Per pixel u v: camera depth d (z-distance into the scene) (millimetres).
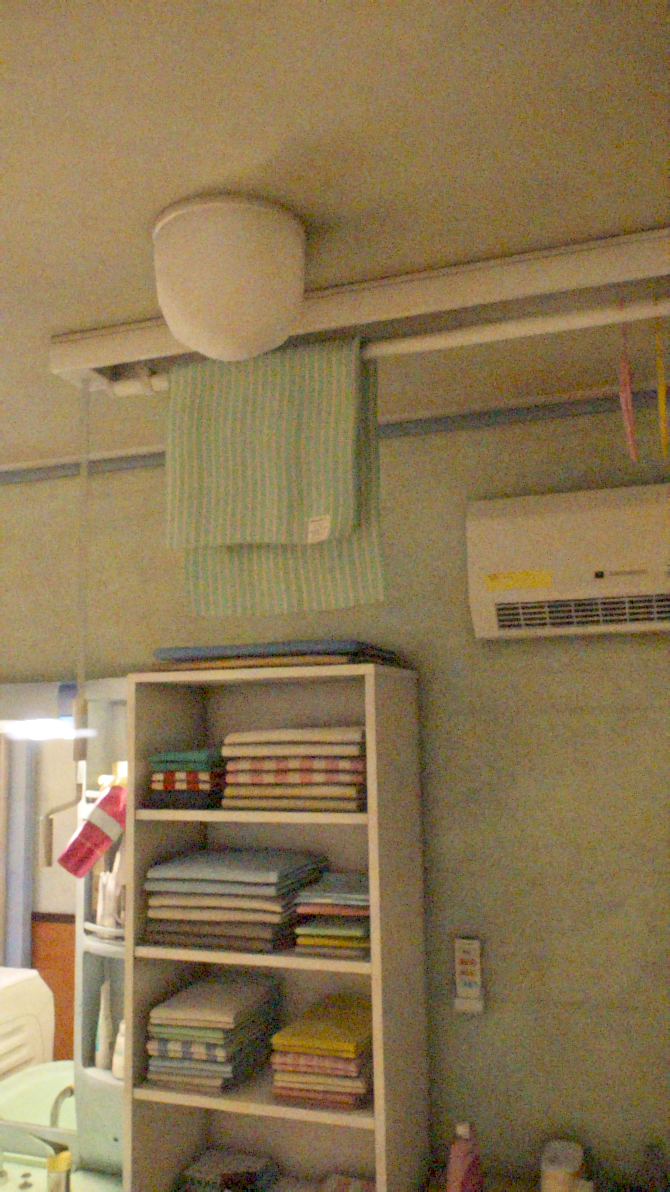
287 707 2305
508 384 2037
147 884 2022
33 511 2634
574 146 1191
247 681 2145
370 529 1577
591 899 2028
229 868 1974
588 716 2074
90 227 1364
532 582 2014
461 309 1589
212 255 1281
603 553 1972
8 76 1044
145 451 2490
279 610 1615
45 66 1030
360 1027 1938
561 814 2069
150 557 2491
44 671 2562
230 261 1281
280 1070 1889
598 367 1947
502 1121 2037
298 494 1572
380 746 1902
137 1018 2001
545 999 2036
